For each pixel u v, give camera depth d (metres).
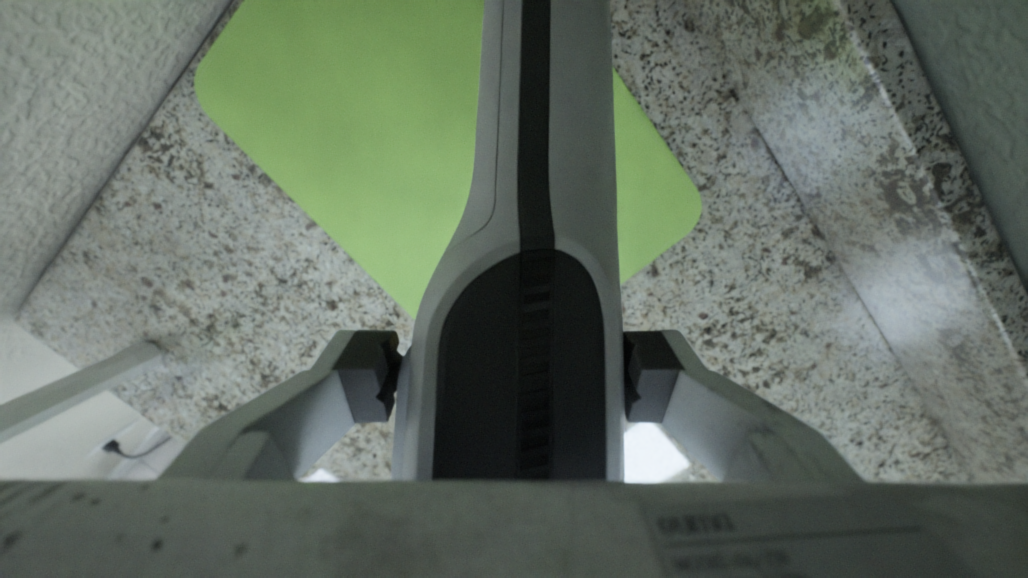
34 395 0.263
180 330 0.341
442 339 0.077
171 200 0.300
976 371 0.248
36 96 0.218
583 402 0.078
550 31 0.100
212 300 0.329
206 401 0.367
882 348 0.320
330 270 0.315
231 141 0.283
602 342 0.080
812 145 0.231
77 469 1.010
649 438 0.361
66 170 0.271
